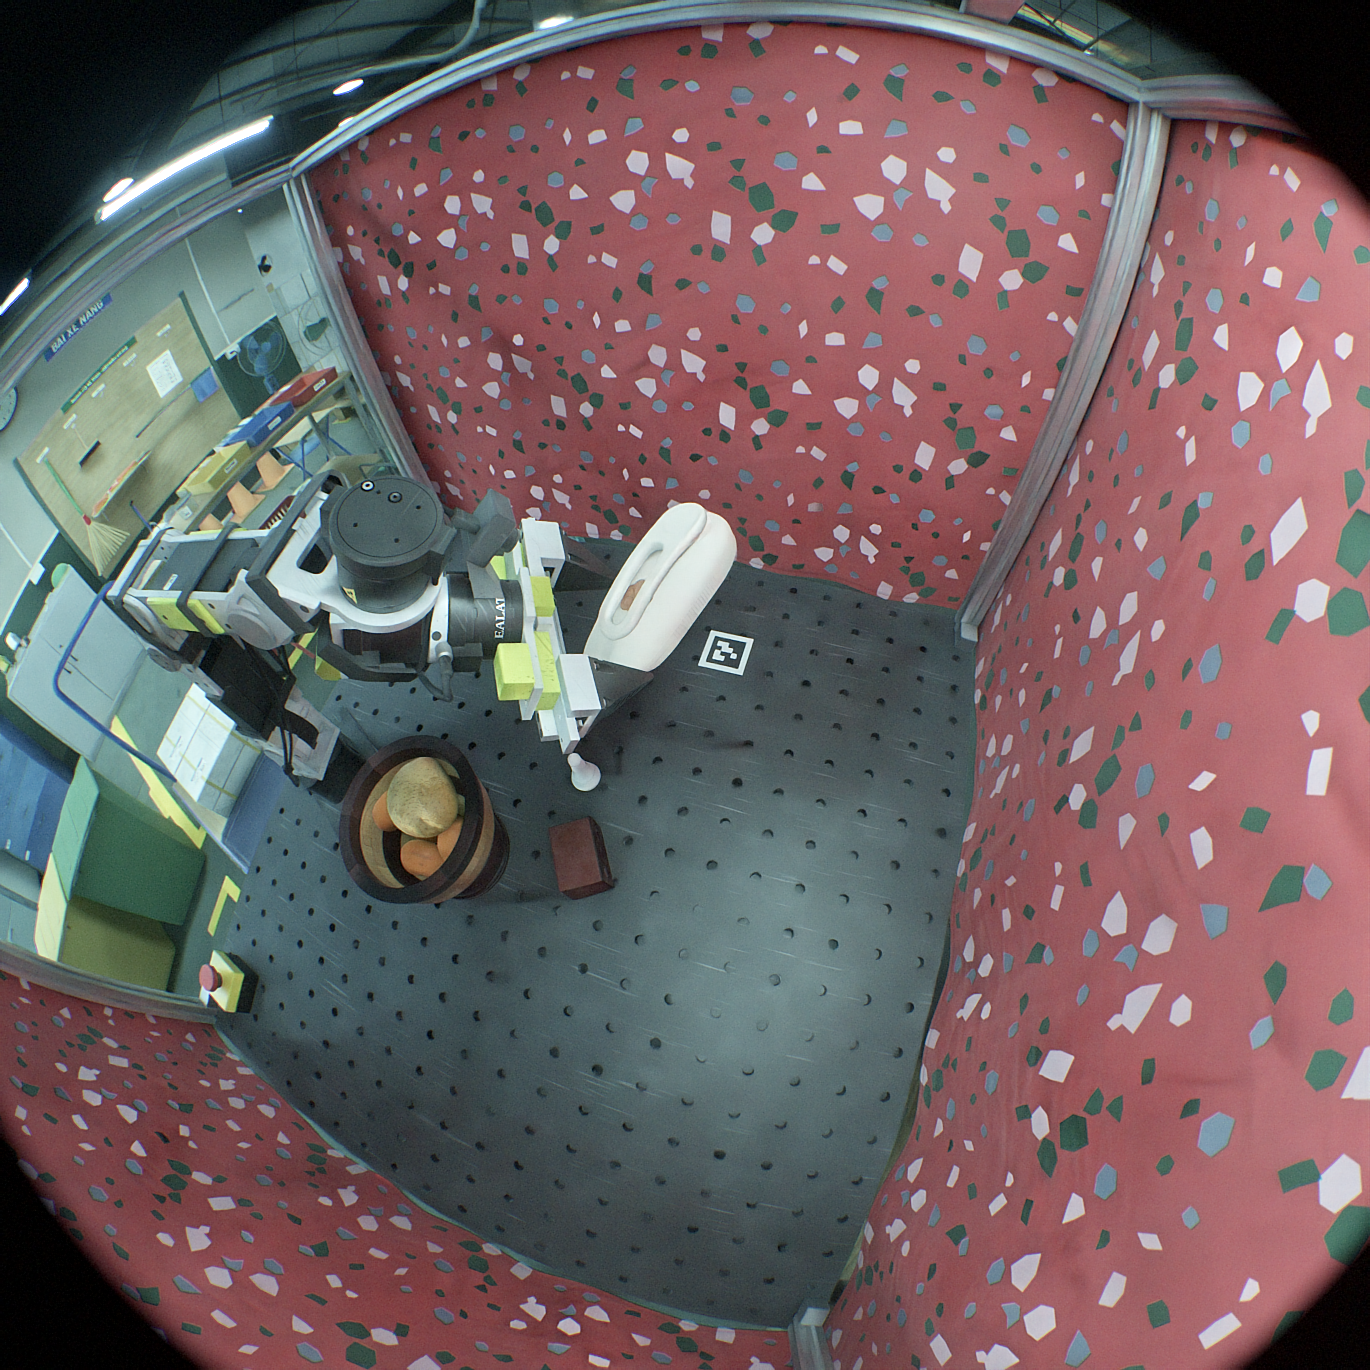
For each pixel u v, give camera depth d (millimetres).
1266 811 140
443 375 560
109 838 820
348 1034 460
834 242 335
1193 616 220
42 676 1011
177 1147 161
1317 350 71
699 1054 481
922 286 347
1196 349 179
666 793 612
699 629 725
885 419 499
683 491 680
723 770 624
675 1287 326
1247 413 147
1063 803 350
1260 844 141
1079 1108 194
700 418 572
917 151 223
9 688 747
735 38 143
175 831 1229
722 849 578
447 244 372
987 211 252
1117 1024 201
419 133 219
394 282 417
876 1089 443
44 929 499
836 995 496
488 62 137
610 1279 329
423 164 262
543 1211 373
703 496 686
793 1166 405
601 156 278
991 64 105
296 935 517
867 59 144
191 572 226
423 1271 236
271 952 501
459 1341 159
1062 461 423
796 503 646
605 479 707
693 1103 445
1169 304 192
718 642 713
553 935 534
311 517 226
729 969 525
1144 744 256
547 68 170
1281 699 138
